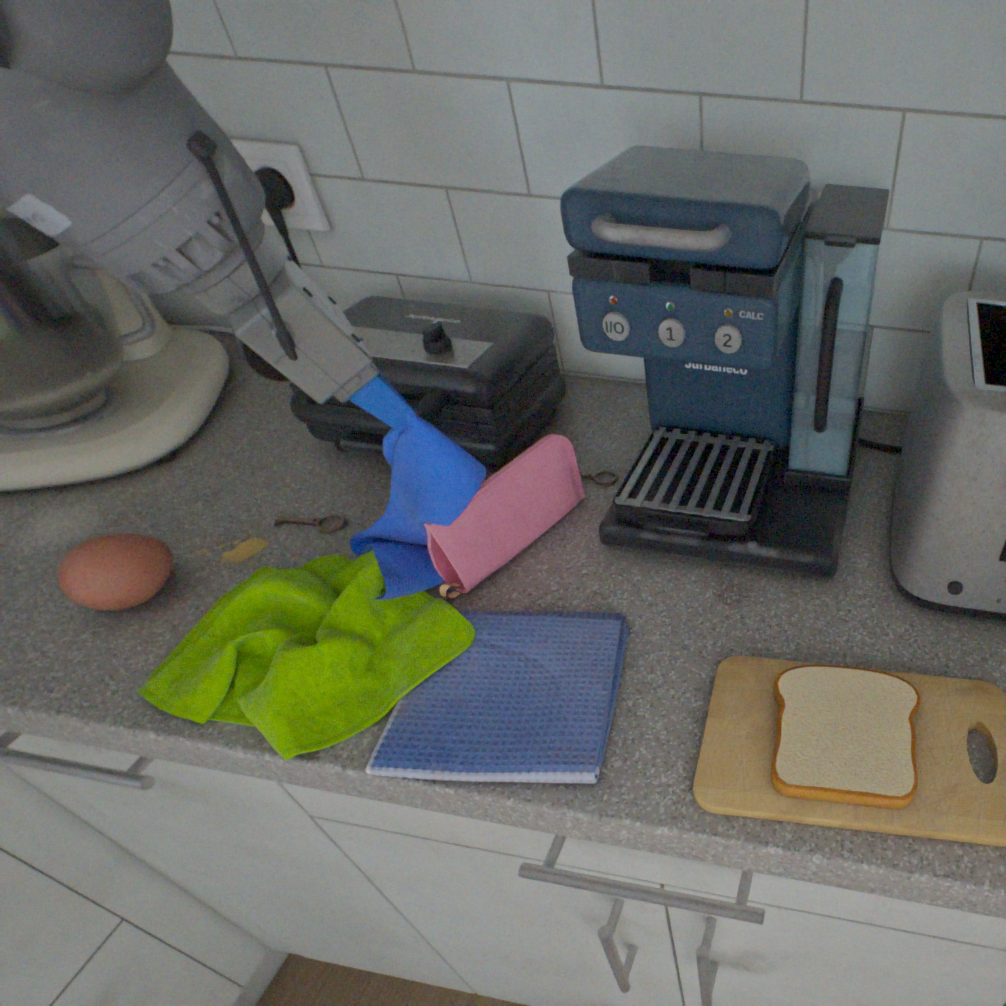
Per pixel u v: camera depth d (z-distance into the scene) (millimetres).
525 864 536
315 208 783
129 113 314
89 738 505
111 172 319
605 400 846
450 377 645
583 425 801
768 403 672
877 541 666
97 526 640
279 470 715
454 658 525
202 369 796
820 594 609
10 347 597
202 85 727
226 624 539
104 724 487
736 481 634
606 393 858
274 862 761
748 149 679
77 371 647
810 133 661
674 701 519
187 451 733
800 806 448
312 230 819
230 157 359
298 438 759
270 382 847
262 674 513
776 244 447
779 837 443
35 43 266
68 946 785
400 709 492
